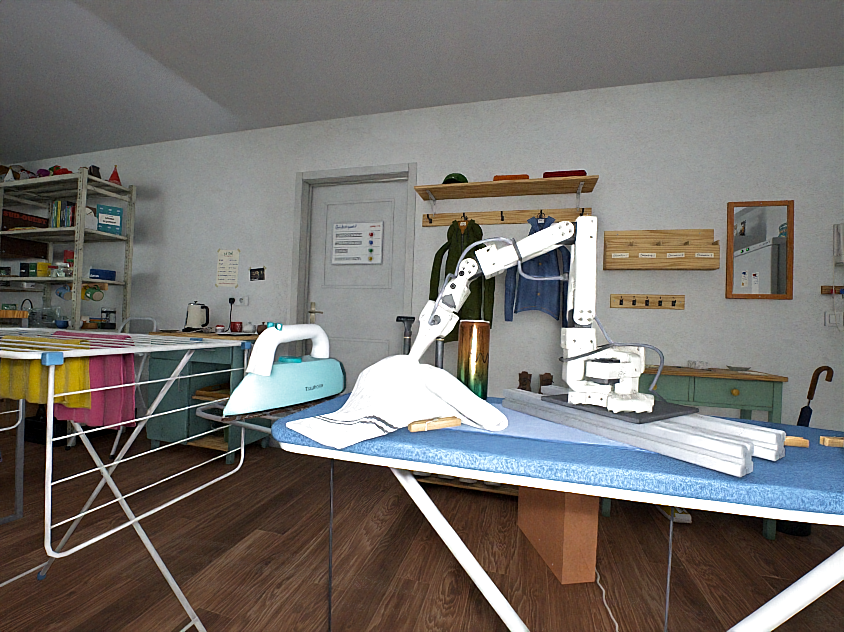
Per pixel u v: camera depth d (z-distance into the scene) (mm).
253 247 2970
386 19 1844
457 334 2402
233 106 2667
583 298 477
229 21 1879
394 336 2755
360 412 502
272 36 1979
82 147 3388
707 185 2148
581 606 1328
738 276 2090
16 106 2700
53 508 1826
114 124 2956
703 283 2146
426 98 2503
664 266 2129
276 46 2054
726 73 2111
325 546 1639
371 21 1859
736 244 2096
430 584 1423
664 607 1329
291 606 1281
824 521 337
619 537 1786
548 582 1454
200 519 1807
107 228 2991
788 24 1738
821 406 1983
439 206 2573
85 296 2862
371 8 1779
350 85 2388
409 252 2614
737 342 2095
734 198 2111
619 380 508
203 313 2892
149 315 3248
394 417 463
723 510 358
